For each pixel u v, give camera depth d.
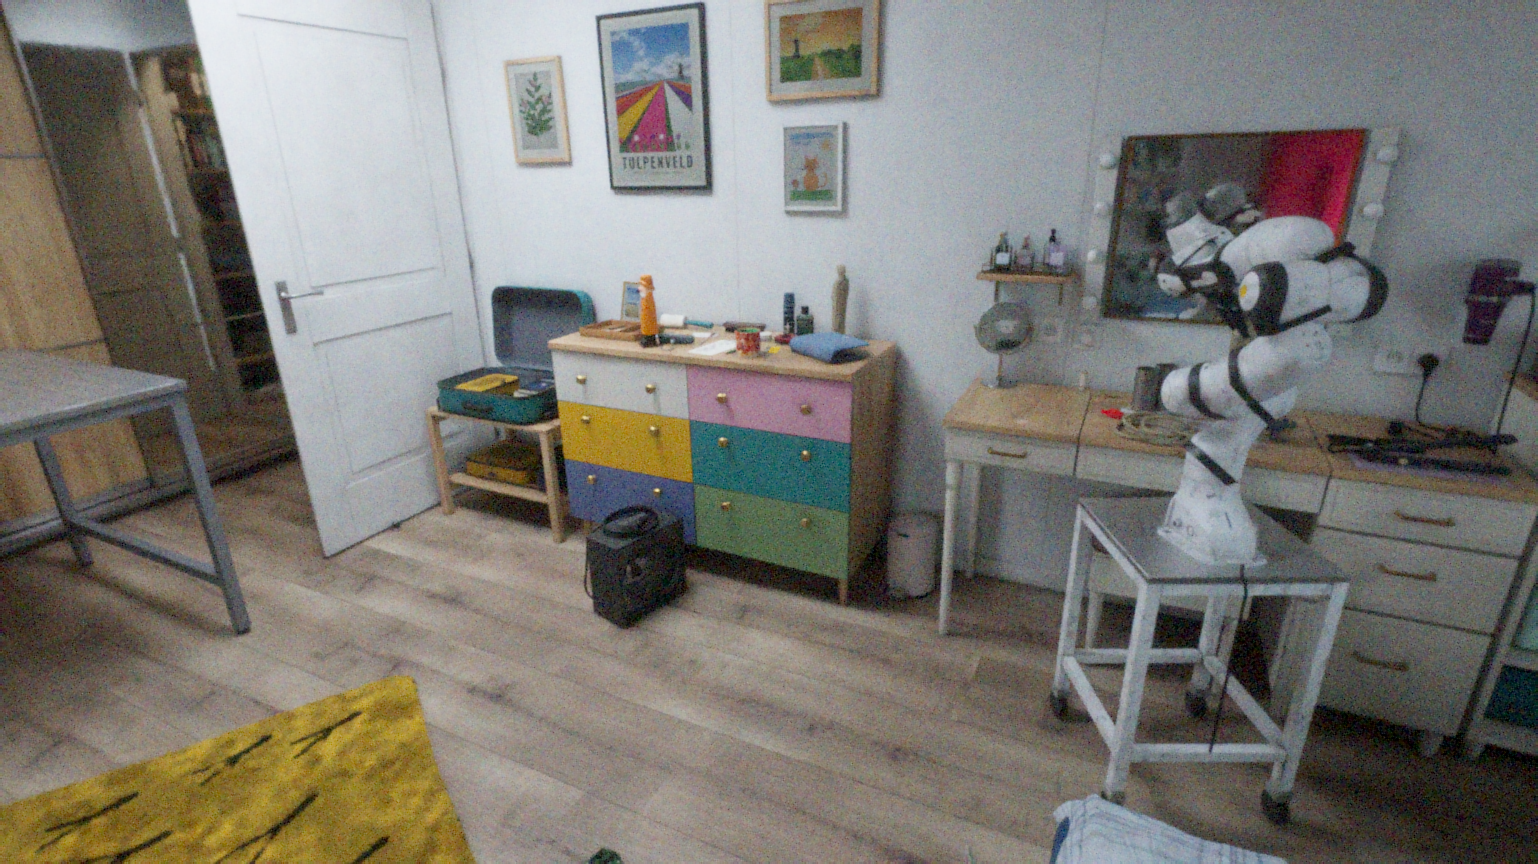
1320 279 1.267
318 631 2.564
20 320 3.049
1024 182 2.340
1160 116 2.129
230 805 1.853
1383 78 1.895
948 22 2.296
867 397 2.469
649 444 2.750
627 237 3.066
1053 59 2.203
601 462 2.886
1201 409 1.561
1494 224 1.887
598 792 1.880
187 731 2.119
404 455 3.308
